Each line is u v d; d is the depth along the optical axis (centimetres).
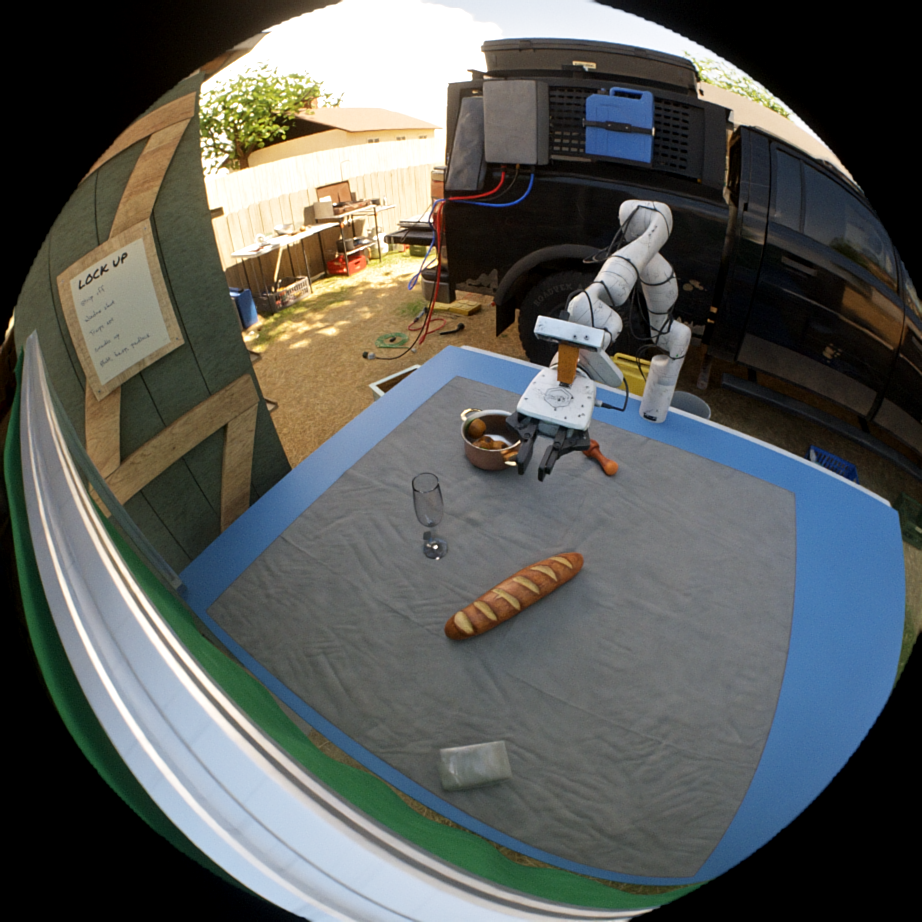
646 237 70.5
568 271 224.8
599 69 155.3
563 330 52.2
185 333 84.2
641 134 148.7
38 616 7.2
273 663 74.1
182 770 5.2
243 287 401.0
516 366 151.7
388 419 130.8
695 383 283.8
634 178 173.7
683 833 45.3
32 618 6.5
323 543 96.6
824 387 174.7
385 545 96.0
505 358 156.8
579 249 206.4
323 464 116.8
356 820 5.9
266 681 71.2
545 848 48.2
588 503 102.6
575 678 71.7
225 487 109.9
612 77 164.6
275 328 375.7
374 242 511.3
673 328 105.5
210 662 45.3
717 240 165.6
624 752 60.0
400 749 62.8
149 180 55.0
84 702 6.9
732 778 51.4
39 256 35.1
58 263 44.6
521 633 79.3
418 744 63.6
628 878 40.3
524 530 98.0
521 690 70.7
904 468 151.7
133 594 8.1
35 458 12.2
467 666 74.7
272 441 121.6
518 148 175.1
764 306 171.3
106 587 7.5
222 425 102.1
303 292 432.2
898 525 86.2
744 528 94.1
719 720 61.1
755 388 202.0
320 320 381.5
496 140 176.7
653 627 77.9
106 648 6.9
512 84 149.5
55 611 6.6
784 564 84.8
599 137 160.5
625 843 46.6
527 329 260.9
